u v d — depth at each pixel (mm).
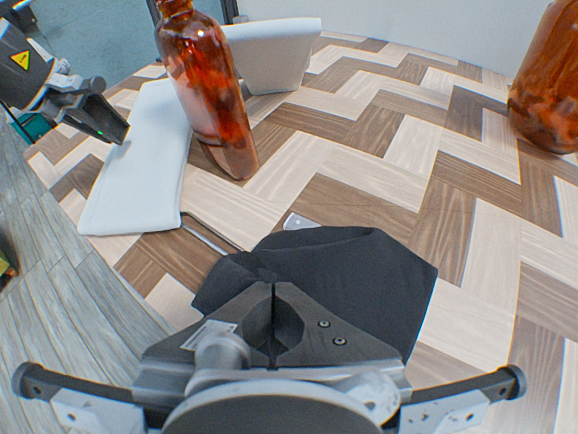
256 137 347
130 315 918
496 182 270
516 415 131
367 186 280
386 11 522
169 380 64
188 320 205
